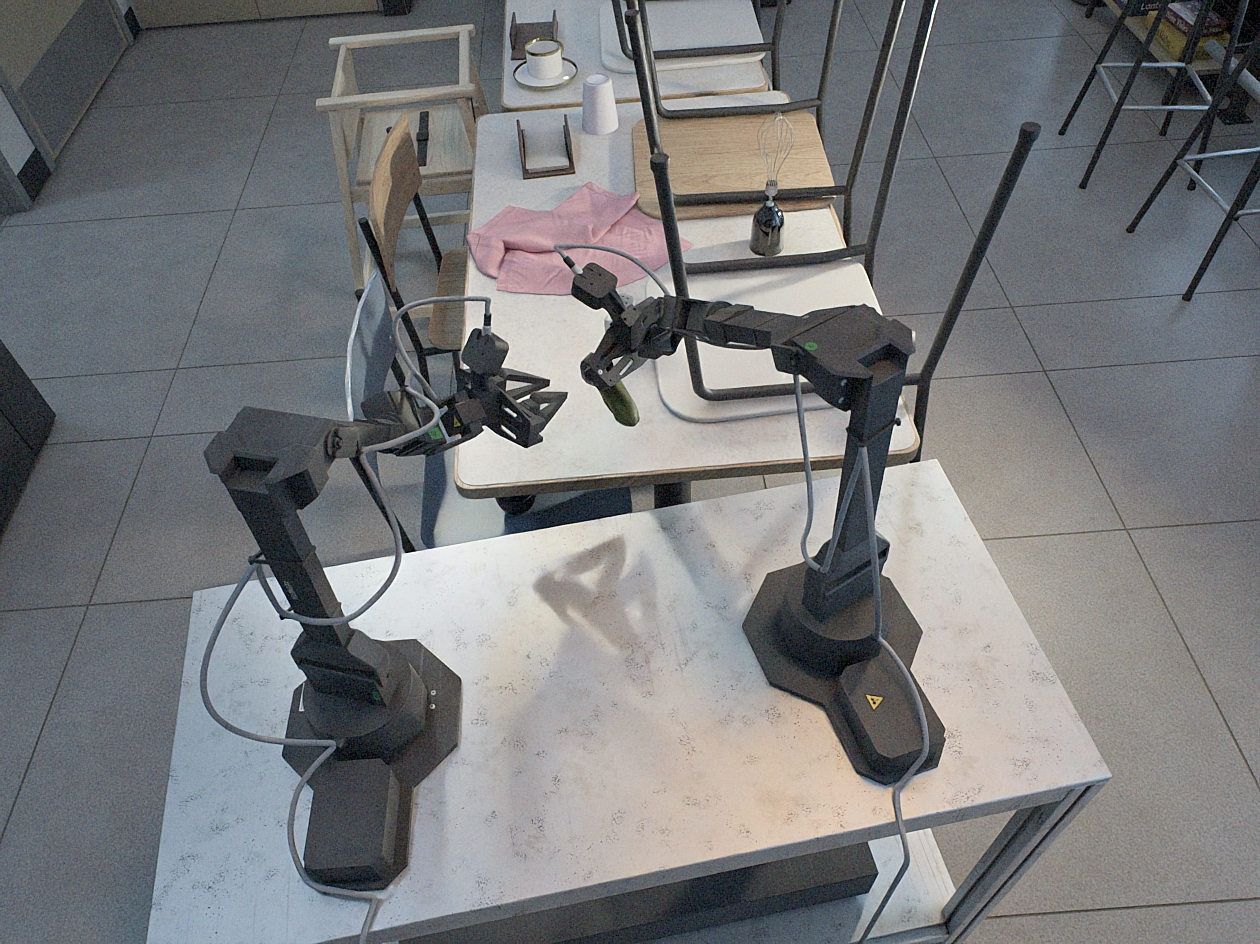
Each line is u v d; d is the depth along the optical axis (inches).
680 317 42.59
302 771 41.68
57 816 72.46
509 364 60.23
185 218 125.84
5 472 91.94
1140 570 82.03
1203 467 89.18
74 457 97.66
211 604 48.22
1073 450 91.38
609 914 56.52
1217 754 71.02
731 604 46.63
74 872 69.59
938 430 93.98
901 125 57.72
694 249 67.21
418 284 113.84
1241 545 83.20
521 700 43.79
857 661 42.83
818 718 42.45
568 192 72.80
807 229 68.09
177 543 89.48
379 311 65.31
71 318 112.94
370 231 70.63
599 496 67.48
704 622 46.04
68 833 71.54
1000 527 85.81
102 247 122.38
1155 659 76.41
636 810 40.14
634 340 45.46
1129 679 75.38
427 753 41.93
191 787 41.83
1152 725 72.77
